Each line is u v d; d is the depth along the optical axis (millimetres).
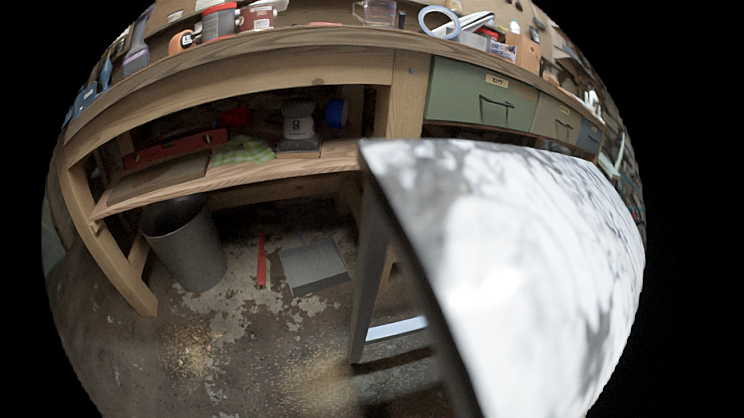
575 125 586
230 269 1076
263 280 974
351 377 776
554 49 758
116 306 853
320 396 724
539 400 94
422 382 755
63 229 954
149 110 368
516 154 327
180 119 902
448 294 157
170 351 768
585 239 197
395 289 1032
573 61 699
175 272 860
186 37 357
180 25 534
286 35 329
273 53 377
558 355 114
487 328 138
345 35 349
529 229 204
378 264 418
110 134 353
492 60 404
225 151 657
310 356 826
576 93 1071
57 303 671
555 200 246
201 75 364
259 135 755
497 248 186
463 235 195
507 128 577
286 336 876
